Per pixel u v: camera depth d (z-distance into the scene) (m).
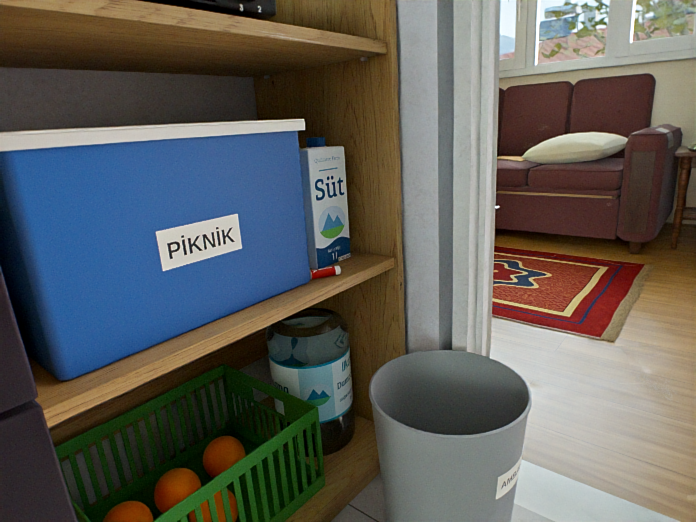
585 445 0.958
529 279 1.951
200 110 0.840
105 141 0.436
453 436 0.563
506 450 0.590
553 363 1.288
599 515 0.786
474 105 0.694
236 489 0.632
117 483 0.815
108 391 0.444
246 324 0.568
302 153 0.710
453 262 0.777
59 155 0.412
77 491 0.761
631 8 2.645
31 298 0.425
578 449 0.948
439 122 0.732
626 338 1.400
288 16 0.816
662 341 1.367
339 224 0.783
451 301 0.858
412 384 0.786
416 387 0.790
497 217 2.597
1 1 0.337
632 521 0.769
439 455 0.579
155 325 0.509
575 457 0.926
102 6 0.391
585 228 2.312
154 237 0.494
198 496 0.582
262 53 0.636
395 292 0.826
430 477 0.597
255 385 0.845
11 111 0.619
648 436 0.970
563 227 2.380
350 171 0.819
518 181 2.444
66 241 0.426
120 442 0.810
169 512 0.551
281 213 0.631
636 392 1.127
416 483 0.613
